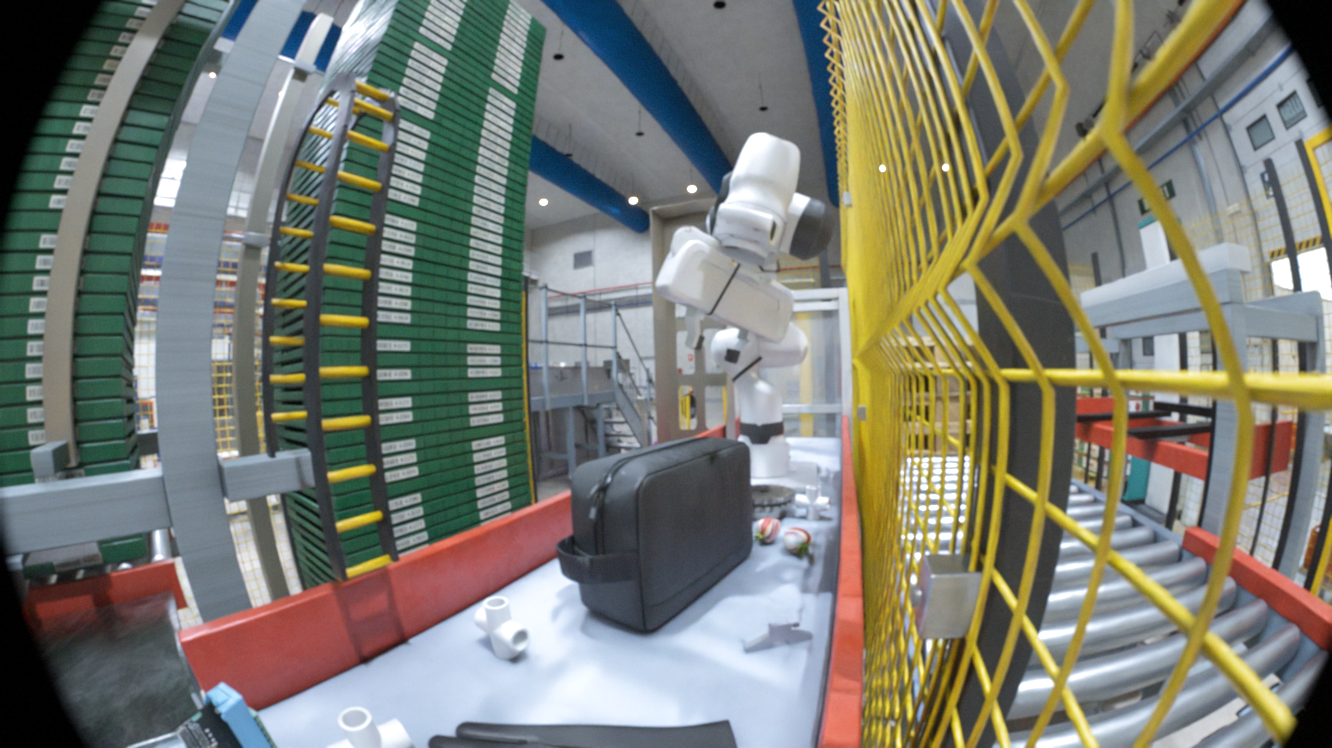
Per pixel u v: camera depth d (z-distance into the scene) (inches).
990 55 5.89
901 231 16.15
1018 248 6.27
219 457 95.32
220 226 10.22
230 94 8.45
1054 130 2.77
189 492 9.07
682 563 18.09
